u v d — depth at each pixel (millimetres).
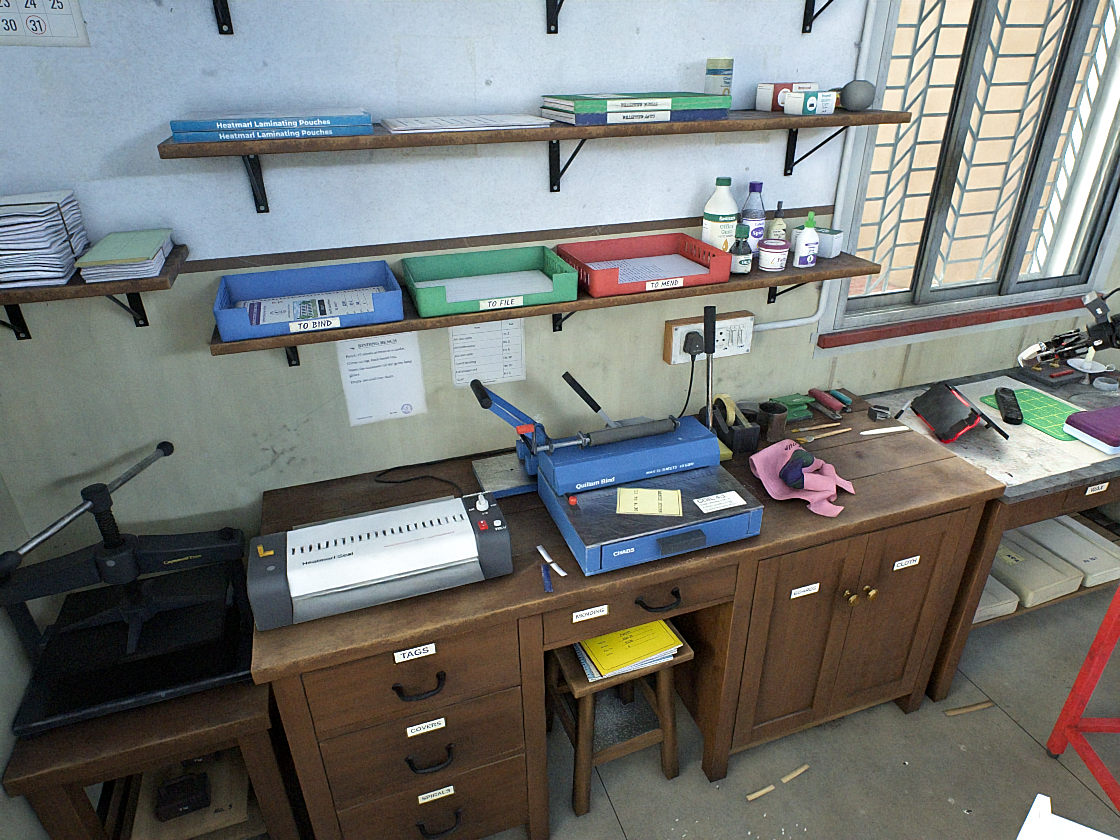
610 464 1526
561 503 1481
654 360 1912
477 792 1569
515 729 1520
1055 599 2169
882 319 2116
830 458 1805
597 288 1478
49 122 1259
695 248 1804
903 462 1783
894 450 1838
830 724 2029
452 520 1397
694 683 1895
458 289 1524
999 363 2382
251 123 1154
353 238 1517
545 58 1487
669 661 1654
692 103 1385
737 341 1920
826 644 1769
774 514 1588
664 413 2002
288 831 1594
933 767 1904
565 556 1463
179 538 1435
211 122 1136
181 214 1390
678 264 1671
